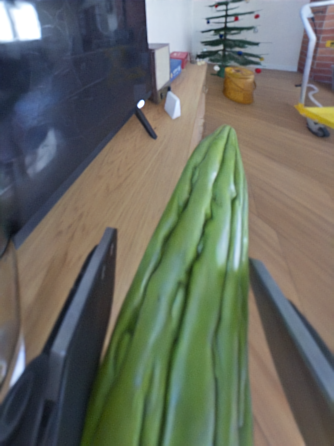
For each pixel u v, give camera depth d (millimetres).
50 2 185
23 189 169
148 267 51
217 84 1699
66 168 214
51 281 179
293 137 896
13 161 159
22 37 160
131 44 365
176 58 924
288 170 716
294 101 1245
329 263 482
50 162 193
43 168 186
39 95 177
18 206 166
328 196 628
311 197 621
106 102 287
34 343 152
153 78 504
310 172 709
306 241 515
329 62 1500
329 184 667
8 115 153
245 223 58
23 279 185
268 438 323
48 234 216
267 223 548
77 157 230
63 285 175
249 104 1250
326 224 554
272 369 361
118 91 322
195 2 2603
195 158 73
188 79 726
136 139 368
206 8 2485
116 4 305
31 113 171
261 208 586
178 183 67
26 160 169
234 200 59
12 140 157
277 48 1944
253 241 509
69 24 209
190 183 65
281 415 335
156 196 241
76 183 278
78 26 223
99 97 269
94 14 251
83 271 55
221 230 51
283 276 454
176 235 52
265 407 338
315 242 515
